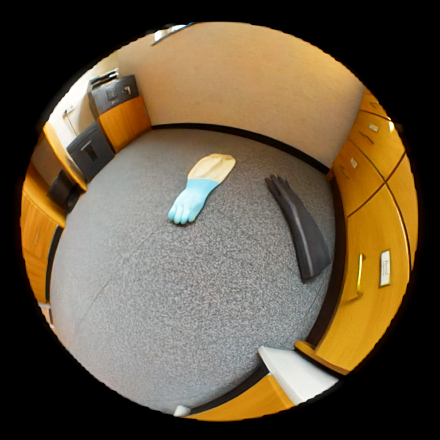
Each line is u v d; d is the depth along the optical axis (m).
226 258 0.276
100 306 0.173
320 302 0.193
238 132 0.575
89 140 0.316
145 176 0.435
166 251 0.284
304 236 0.251
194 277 0.254
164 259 0.274
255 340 0.170
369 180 0.105
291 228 0.293
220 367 0.127
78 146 0.265
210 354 0.153
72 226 0.323
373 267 0.060
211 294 0.235
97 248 0.275
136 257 0.272
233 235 0.303
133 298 0.215
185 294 0.234
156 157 0.509
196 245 0.292
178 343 0.166
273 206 0.344
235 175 0.410
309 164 0.478
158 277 0.251
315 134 0.328
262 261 0.269
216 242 0.295
